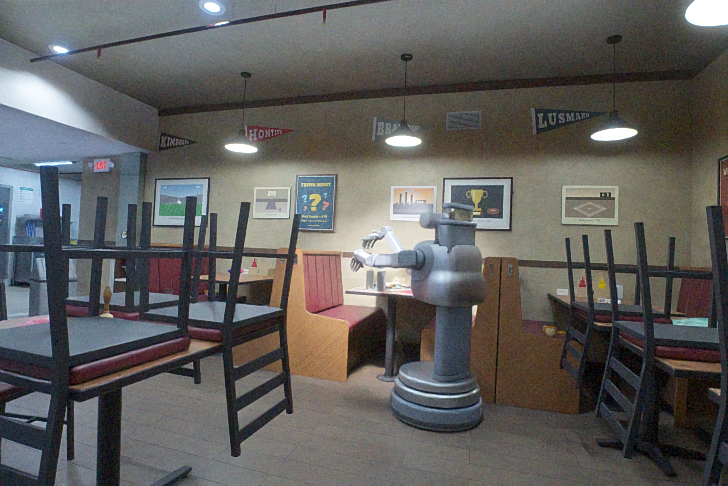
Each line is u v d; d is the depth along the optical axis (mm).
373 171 4278
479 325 2825
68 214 1575
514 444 2167
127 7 2888
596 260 3610
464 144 4002
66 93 3964
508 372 2755
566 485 1771
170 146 5107
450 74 3823
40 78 3704
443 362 2387
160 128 5174
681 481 1806
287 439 2124
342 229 4362
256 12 2925
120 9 2915
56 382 782
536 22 2882
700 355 1239
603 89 3635
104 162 5396
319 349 3183
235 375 1276
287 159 4593
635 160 3538
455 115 4034
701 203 3237
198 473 1750
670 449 2046
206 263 4672
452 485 1753
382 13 2880
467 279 2381
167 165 5116
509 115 3880
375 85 4166
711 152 3103
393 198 4184
